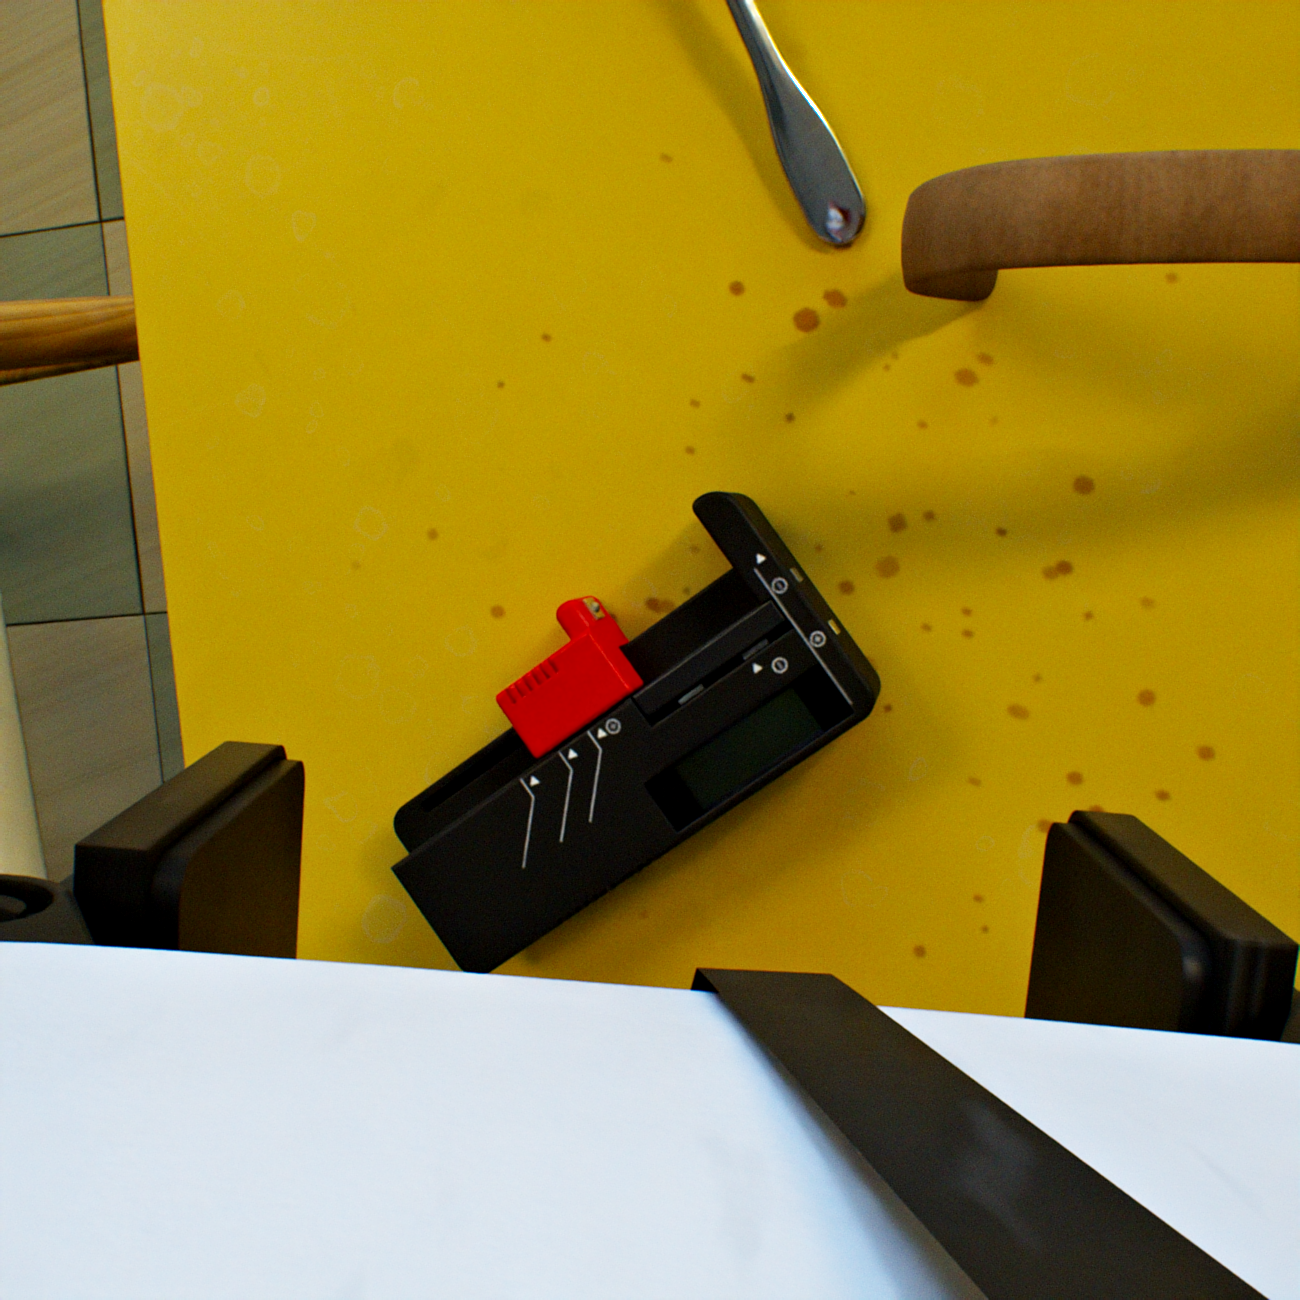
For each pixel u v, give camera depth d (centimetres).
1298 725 29.2
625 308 31.3
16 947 7.1
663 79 30.7
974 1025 7.0
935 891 31.0
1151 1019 10.9
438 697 32.9
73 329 72.2
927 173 29.7
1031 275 29.5
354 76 32.1
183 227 33.2
